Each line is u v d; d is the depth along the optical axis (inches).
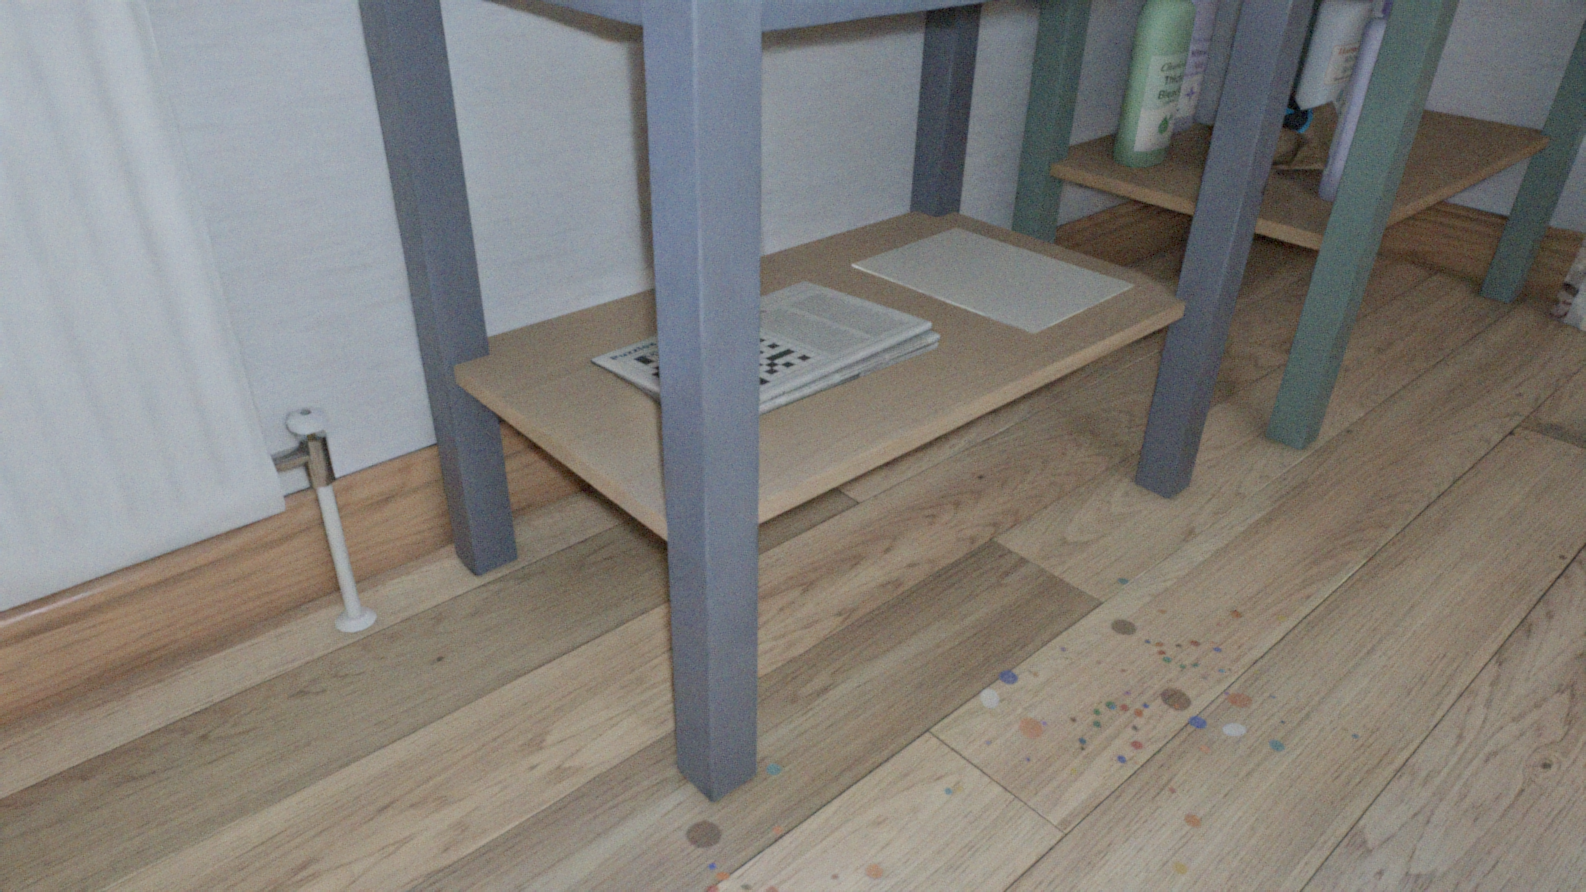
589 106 43.87
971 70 53.53
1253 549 48.00
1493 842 34.51
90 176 29.56
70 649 37.79
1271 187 58.06
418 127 35.75
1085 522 49.54
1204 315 46.70
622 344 42.14
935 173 55.37
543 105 42.47
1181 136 67.07
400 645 41.36
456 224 38.04
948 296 46.88
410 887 32.17
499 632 42.12
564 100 43.00
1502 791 36.33
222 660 40.46
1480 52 72.78
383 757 36.48
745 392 28.21
